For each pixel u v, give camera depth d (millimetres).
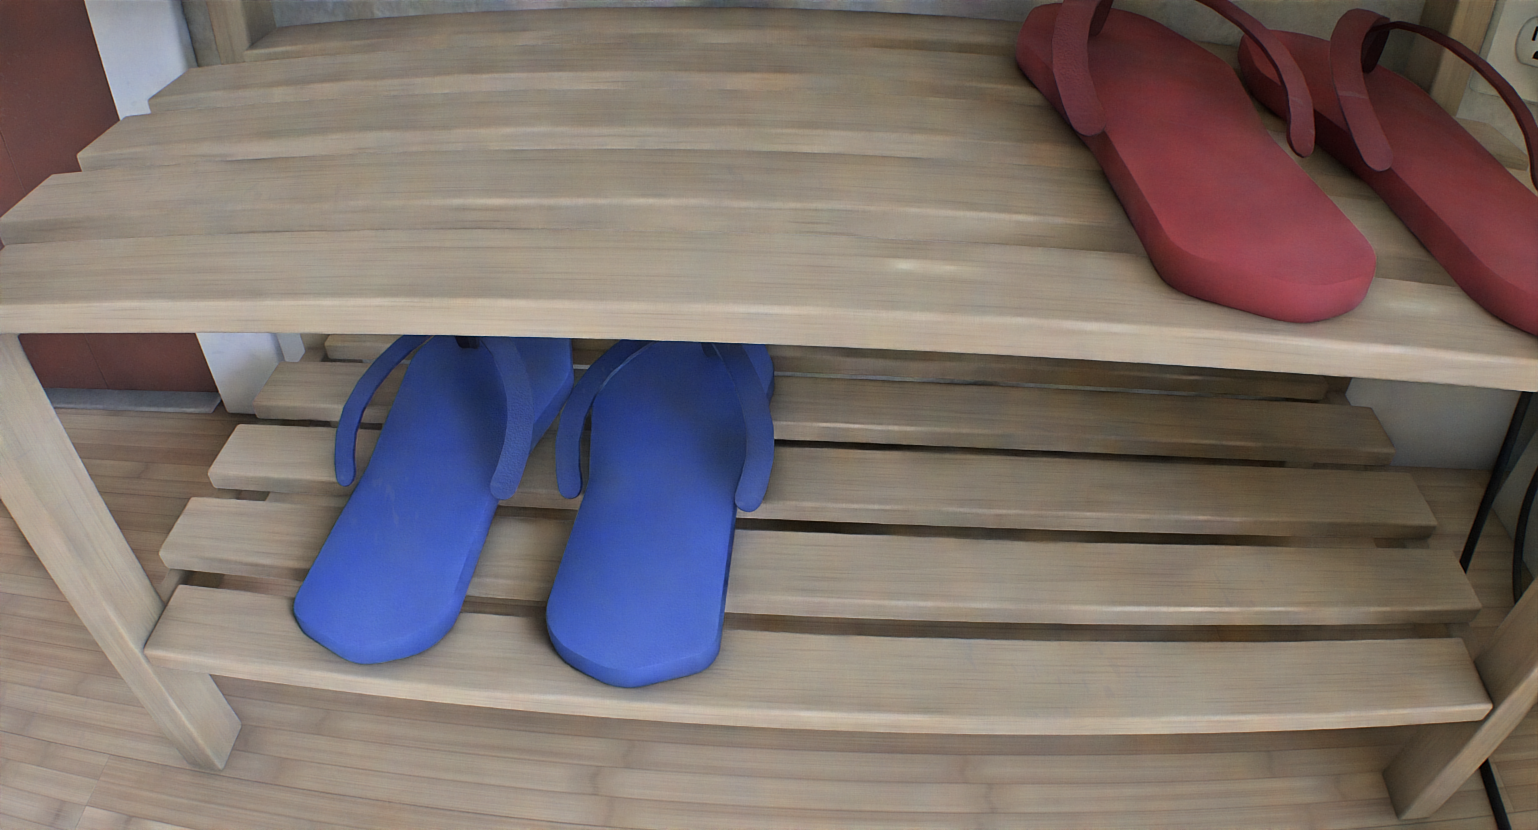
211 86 385
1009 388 513
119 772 430
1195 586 409
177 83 393
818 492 452
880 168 305
